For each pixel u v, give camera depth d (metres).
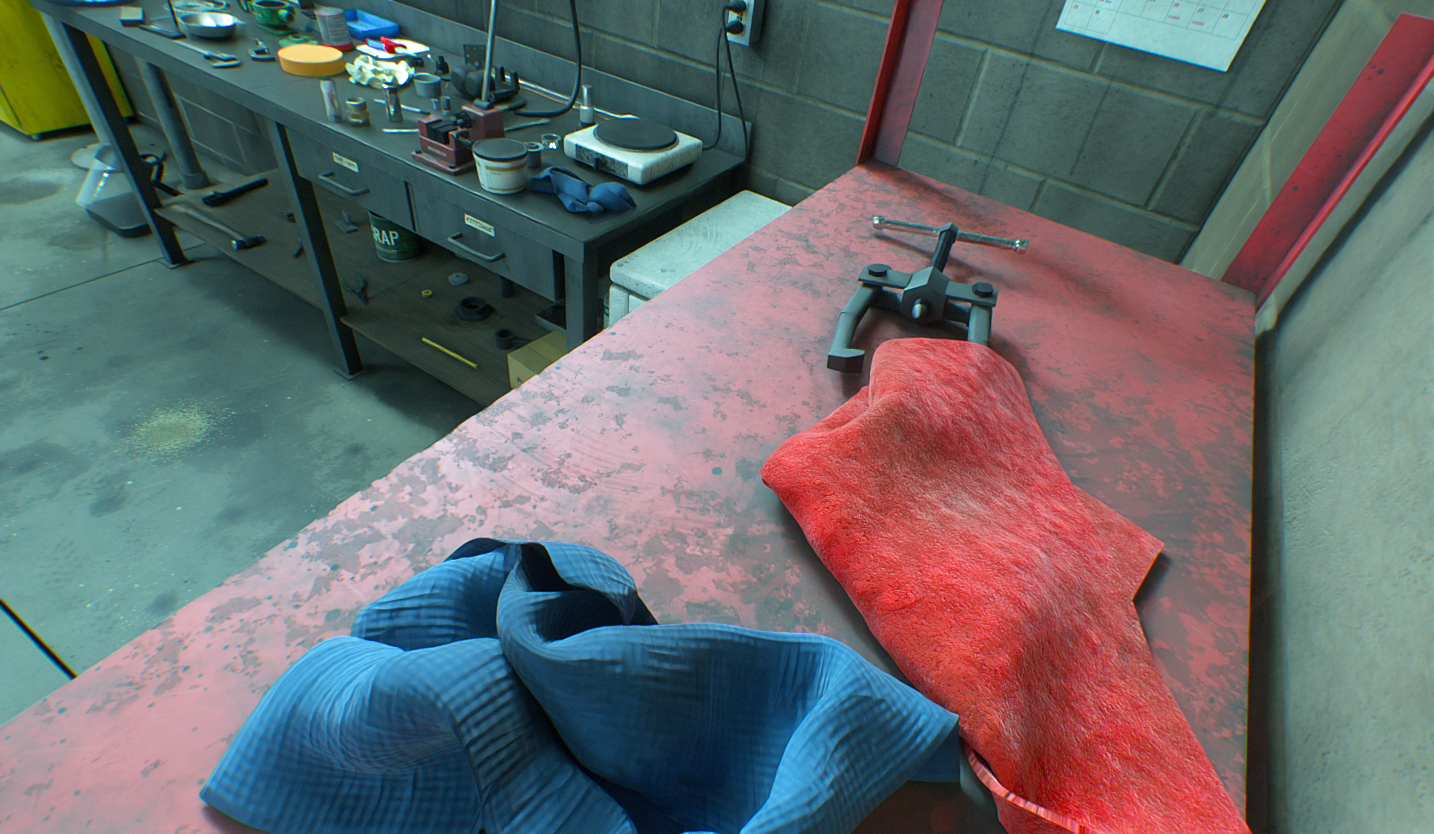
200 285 2.539
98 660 1.503
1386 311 0.425
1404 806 0.234
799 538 0.344
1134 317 0.564
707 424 0.397
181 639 0.265
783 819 0.204
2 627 1.527
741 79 1.684
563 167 1.440
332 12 1.917
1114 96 1.308
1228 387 0.503
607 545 0.325
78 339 2.240
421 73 1.854
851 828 0.222
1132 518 0.386
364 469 2.001
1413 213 0.457
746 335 0.469
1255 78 1.190
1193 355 0.531
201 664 0.259
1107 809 0.260
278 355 2.313
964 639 0.282
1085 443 0.431
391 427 2.139
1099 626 0.316
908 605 0.294
